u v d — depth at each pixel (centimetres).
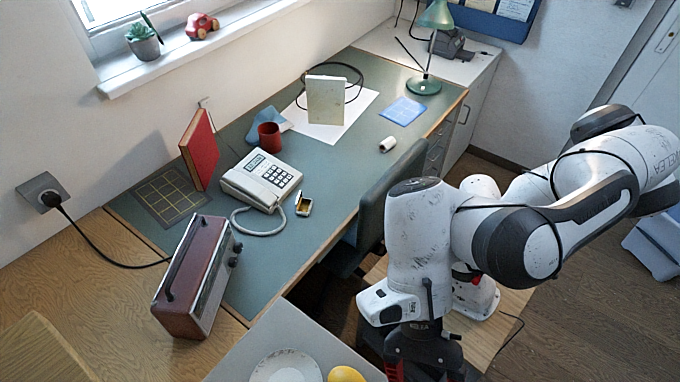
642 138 55.3
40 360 29.2
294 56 167.6
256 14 136.9
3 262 107.1
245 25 131.1
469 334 108.8
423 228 45.9
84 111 105.7
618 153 53.1
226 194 126.1
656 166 54.2
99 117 109.8
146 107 120.4
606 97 188.6
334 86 138.0
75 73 99.6
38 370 28.7
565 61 184.5
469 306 112.5
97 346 92.5
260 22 135.6
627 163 51.6
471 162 245.6
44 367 28.8
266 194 119.2
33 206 101.8
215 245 93.4
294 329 79.4
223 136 146.4
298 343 77.4
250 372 73.6
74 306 99.4
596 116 67.3
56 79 96.8
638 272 192.0
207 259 90.3
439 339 50.5
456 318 112.0
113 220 118.4
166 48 119.3
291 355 74.5
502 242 41.2
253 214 120.5
